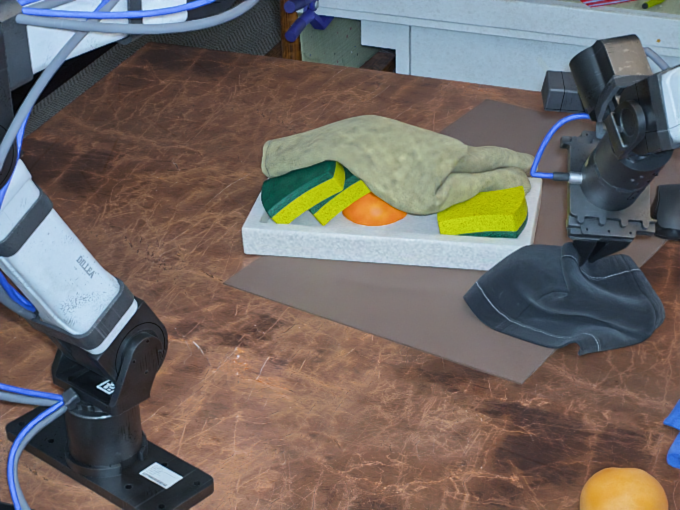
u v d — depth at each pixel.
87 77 4.351
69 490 1.338
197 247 1.701
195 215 1.764
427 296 1.598
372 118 1.706
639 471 1.236
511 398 1.442
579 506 1.305
